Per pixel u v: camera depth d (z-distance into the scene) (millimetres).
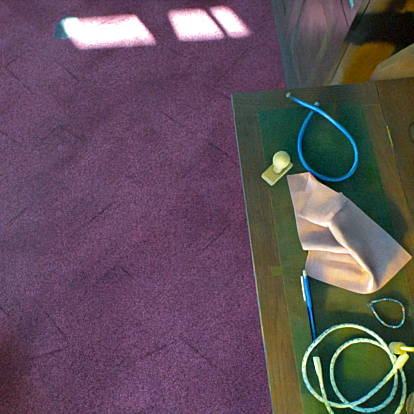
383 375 662
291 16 1517
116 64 1749
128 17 1830
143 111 1673
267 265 723
